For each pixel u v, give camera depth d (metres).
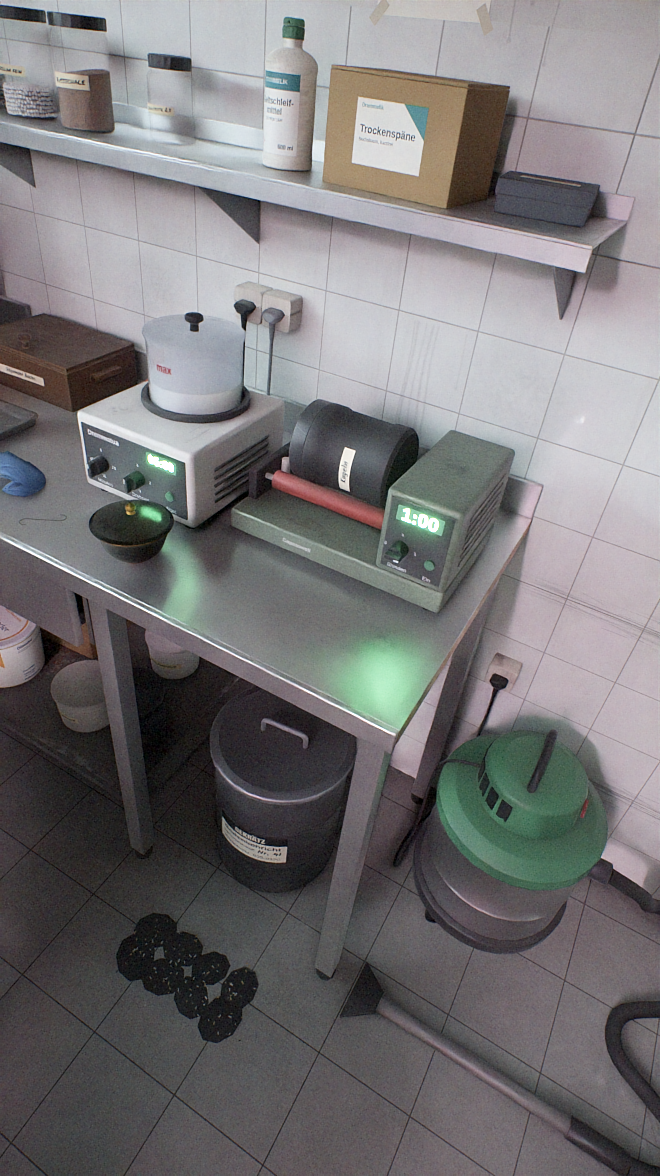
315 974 1.443
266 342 1.360
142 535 0.987
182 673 1.761
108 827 1.658
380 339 1.234
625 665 1.336
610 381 1.076
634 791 1.494
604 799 1.550
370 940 1.509
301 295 1.267
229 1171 1.181
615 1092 1.329
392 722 0.846
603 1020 1.428
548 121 0.940
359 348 1.265
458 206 0.913
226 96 1.143
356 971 1.456
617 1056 1.353
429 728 1.722
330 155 0.937
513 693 1.520
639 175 0.921
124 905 1.517
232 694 1.749
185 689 1.747
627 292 1.001
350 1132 1.240
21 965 1.402
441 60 0.965
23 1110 1.219
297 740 1.422
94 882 1.550
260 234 1.244
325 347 1.299
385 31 0.981
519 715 1.545
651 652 1.293
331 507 1.069
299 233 1.205
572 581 1.298
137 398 1.153
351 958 1.476
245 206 1.180
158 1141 1.203
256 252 1.267
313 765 1.377
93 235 1.435
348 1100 1.277
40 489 1.170
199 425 1.097
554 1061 1.360
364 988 1.408
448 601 1.044
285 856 1.455
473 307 1.122
